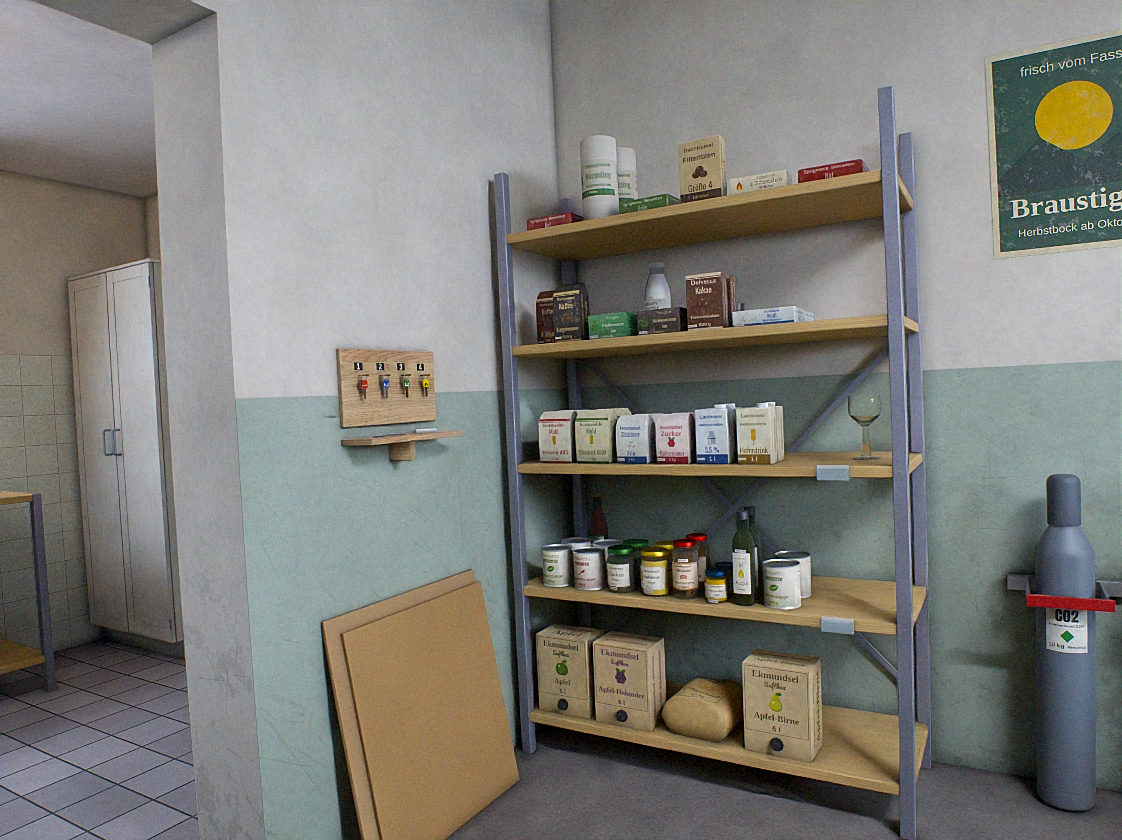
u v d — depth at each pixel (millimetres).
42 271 3789
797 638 2511
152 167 3735
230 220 1670
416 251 2197
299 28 1844
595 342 2313
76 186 3938
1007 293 2157
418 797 1978
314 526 1851
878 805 2086
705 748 2194
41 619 3228
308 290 1855
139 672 3447
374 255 2051
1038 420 2131
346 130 1972
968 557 2239
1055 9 2057
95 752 2626
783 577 2091
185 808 2232
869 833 1955
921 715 2271
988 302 2183
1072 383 2084
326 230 1908
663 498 2732
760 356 2532
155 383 3508
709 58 2568
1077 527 1985
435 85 2286
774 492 2528
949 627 2274
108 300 3674
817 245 2420
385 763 1910
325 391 1894
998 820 1973
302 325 1837
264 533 1726
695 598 2250
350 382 1945
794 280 2462
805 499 2477
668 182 2666
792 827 2005
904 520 1889
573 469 2373
